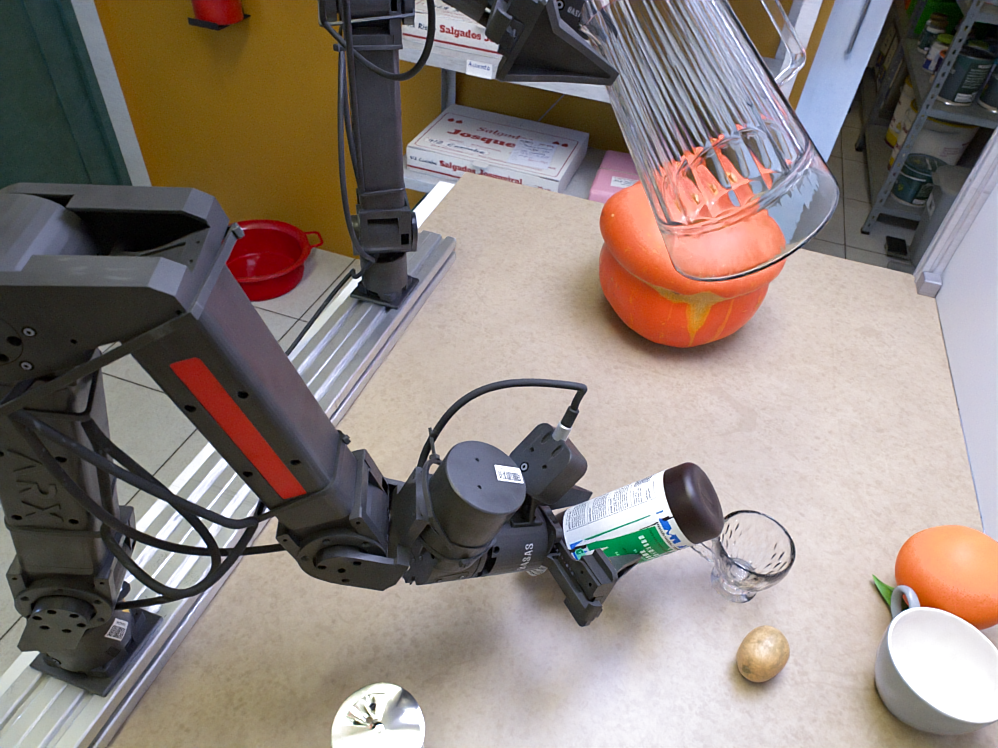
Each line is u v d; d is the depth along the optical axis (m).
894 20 3.932
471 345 0.940
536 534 0.545
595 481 0.787
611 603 0.679
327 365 0.832
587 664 0.633
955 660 0.625
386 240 0.839
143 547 0.639
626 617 0.670
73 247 0.331
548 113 1.995
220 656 0.612
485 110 2.051
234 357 0.349
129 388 2.033
